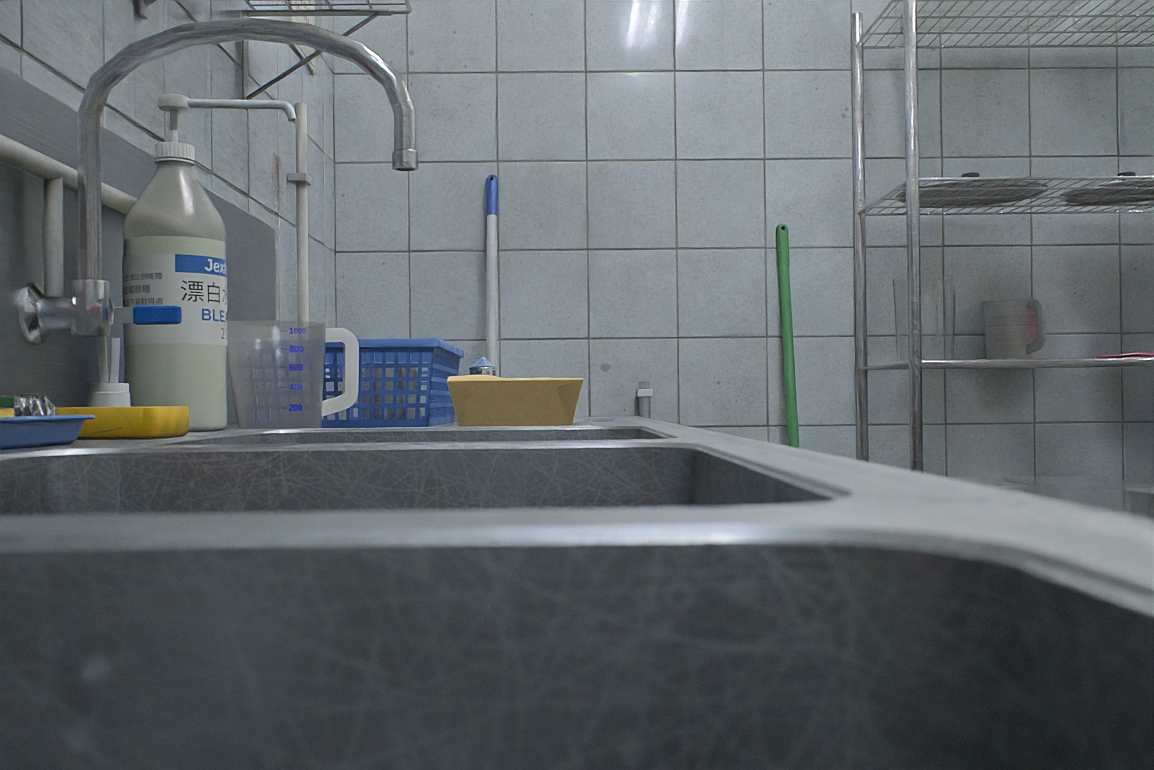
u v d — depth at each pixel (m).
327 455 0.803
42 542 0.260
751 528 0.262
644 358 2.693
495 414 1.495
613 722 0.258
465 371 2.688
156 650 0.258
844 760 0.253
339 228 2.688
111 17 1.372
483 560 0.259
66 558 0.258
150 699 0.257
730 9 2.703
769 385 2.695
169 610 0.258
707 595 0.260
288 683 0.258
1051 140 2.708
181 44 1.117
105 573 0.258
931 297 2.702
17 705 0.257
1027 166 2.707
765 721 0.258
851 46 2.707
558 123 2.696
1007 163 2.706
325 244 2.578
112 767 0.257
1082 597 0.189
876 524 0.260
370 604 0.259
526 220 2.693
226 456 0.802
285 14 1.922
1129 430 2.703
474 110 2.694
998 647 0.223
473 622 0.259
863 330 2.653
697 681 0.259
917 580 0.245
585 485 0.804
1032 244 2.706
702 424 2.693
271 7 2.124
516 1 2.698
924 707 0.243
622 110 2.698
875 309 2.700
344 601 0.259
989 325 2.541
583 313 2.692
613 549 0.260
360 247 2.688
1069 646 0.194
